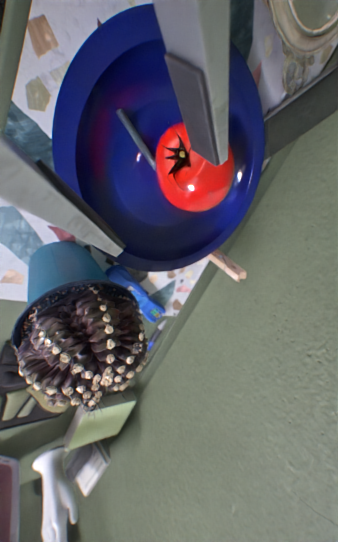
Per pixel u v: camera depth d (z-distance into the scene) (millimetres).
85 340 148
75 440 396
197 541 336
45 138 189
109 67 168
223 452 332
